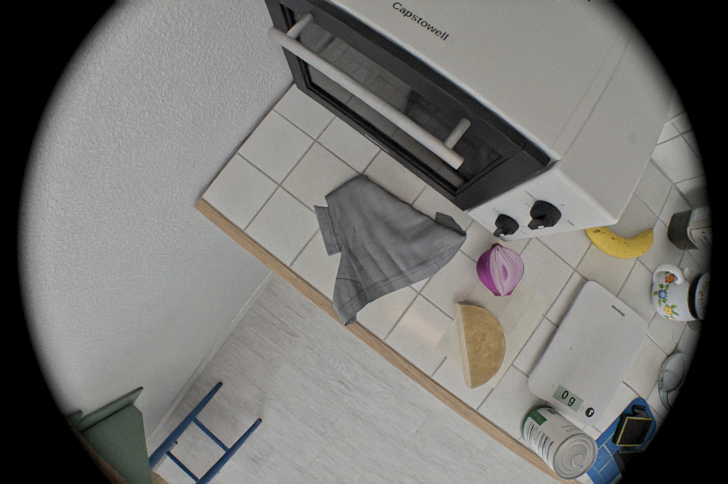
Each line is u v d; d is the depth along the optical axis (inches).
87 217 13.12
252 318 54.47
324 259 19.84
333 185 20.18
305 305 54.65
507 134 10.27
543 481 52.40
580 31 10.44
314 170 20.24
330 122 20.50
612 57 10.38
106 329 19.97
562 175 10.07
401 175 20.23
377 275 19.53
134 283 19.98
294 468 52.62
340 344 54.21
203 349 46.81
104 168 12.41
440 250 19.17
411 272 19.50
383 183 20.19
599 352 18.76
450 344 19.49
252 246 19.86
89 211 13.03
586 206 10.38
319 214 19.95
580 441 15.02
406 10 10.43
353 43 11.28
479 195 15.64
